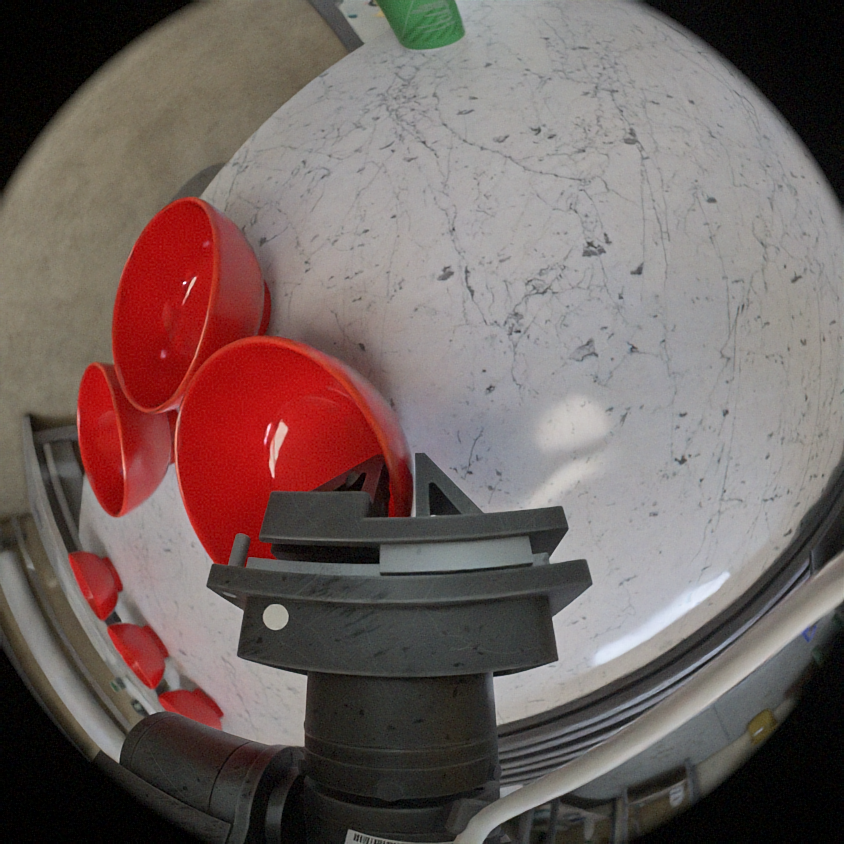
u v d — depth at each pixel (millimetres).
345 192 210
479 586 73
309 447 219
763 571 147
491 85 166
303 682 290
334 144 208
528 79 157
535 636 65
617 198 160
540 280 183
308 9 294
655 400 171
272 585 74
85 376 214
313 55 460
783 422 138
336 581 75
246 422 204
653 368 170
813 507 125
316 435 216
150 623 411
